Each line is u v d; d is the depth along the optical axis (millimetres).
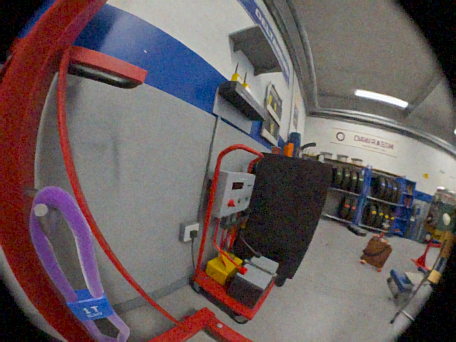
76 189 122
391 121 1651
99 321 238
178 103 494
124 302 389
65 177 238
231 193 686
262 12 797
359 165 2265
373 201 2190
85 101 244
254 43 612
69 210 78
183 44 421
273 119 1257
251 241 970
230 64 662
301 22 921
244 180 767
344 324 294
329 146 3089
